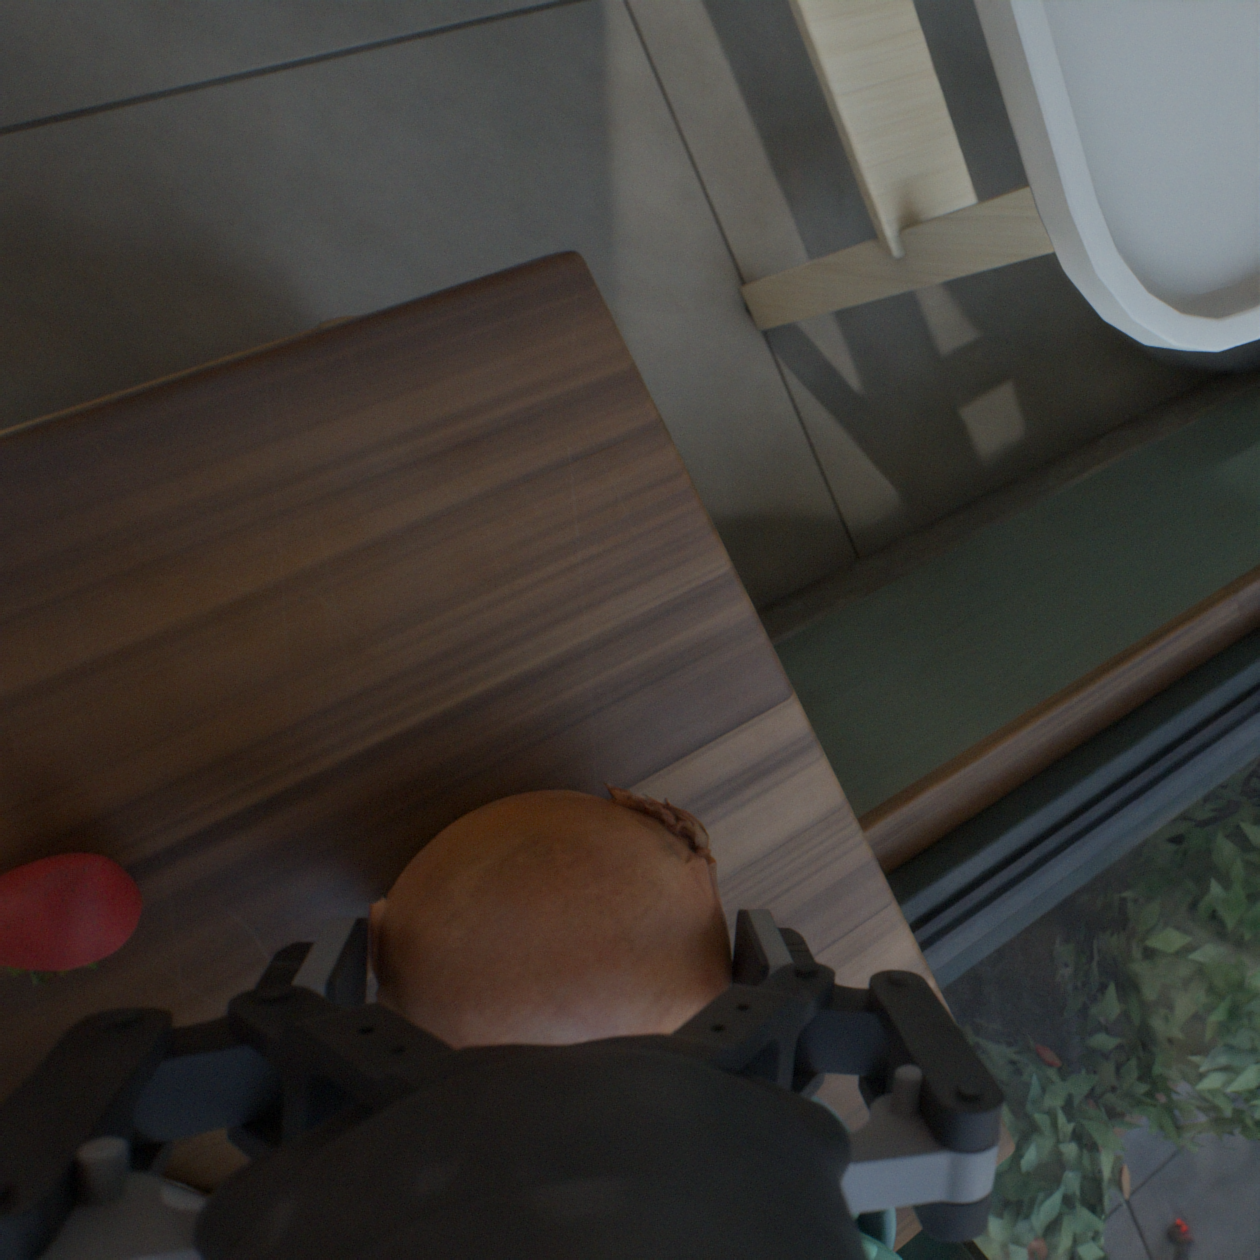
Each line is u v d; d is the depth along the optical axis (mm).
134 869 229
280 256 770
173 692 224
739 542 1026
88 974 229
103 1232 137
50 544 207
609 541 267
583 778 279
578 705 274
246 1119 180
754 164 940
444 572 248
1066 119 299
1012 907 700
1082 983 971
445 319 234
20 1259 129
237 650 229
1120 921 979
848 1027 222
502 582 255
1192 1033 844
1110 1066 840
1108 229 333
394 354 231
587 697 274
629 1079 129
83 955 211
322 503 230
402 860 259
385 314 229
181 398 212
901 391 1081
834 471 1062
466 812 265
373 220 796
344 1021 171
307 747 241
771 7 914
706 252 937
